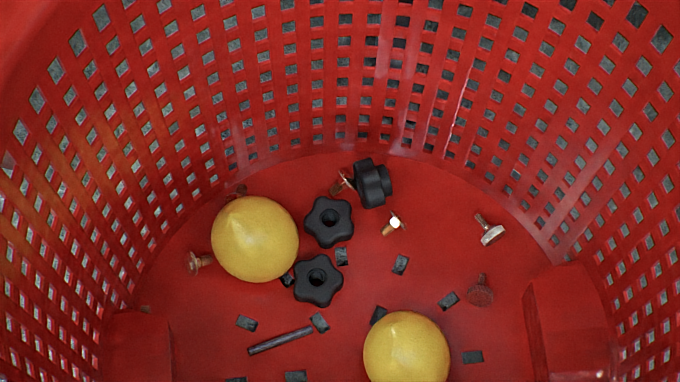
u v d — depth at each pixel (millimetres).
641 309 887
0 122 698
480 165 1013
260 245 957
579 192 931
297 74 934
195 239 1024
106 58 782
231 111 942
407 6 865
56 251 817
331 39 900
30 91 722
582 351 947
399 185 1043
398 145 1035
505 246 1029
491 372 996
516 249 1028
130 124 856
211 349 996
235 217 958
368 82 1082
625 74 805
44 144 761
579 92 856
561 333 950
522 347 1003
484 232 1017
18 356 727
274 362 994
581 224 951
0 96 690
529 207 1008
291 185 1041
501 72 1088
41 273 792
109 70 793
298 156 1046
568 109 879
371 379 954
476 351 1010
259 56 1087
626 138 842
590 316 955
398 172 1047
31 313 769
